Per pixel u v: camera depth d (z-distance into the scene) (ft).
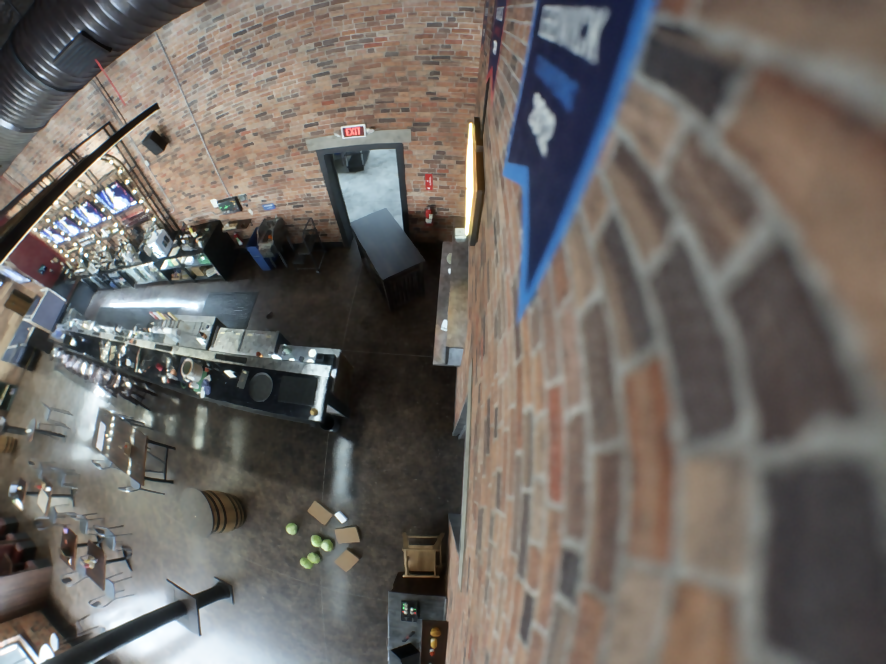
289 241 16.157
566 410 1.296
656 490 0.564
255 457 11.674
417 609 6.963
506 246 3.056
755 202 0.280
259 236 14.159
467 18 5.499
